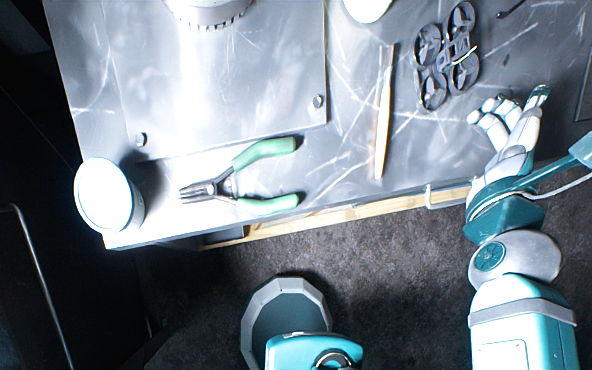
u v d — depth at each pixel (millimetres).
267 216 395
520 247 247
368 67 348
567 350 220
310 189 386
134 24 317
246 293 1322
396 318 1391
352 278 1322
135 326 1102
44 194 651
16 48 760
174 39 322
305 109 348
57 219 688
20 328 530
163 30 320
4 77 846
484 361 256
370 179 386
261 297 1101
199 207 387
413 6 332
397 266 1315
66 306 680
